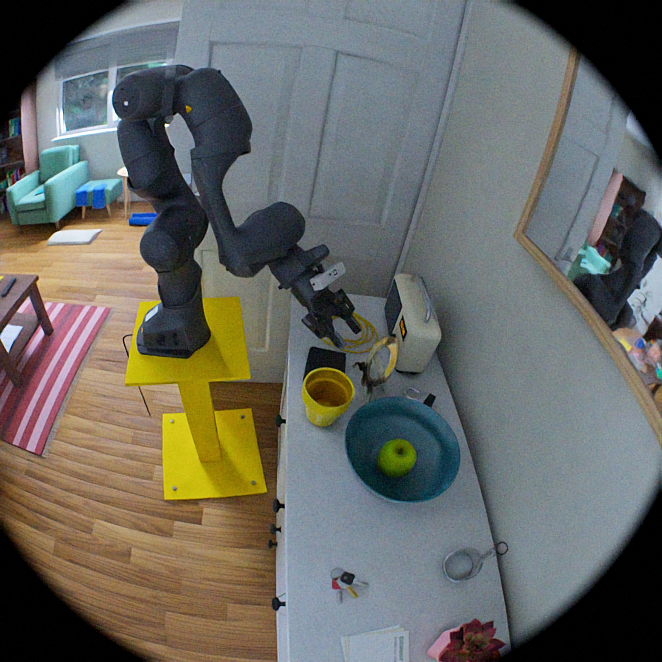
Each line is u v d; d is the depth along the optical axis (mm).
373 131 980
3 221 2763
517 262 611
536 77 456
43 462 1091
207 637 758
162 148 556
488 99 660
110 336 1786
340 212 1180
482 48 629
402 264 1284
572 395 428
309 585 436
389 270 1371
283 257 701
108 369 1606
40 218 2457
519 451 538
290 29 708
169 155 576
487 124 685
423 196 1096
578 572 288
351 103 907
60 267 2213
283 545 699
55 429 1240
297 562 466
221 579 967
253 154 990
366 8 671
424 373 860
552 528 389
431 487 581
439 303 974
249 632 813
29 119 2171
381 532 528
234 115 482
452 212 908
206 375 823
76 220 2869
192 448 1377
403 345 786
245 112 502
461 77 780
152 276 2297
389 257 1328
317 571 458
